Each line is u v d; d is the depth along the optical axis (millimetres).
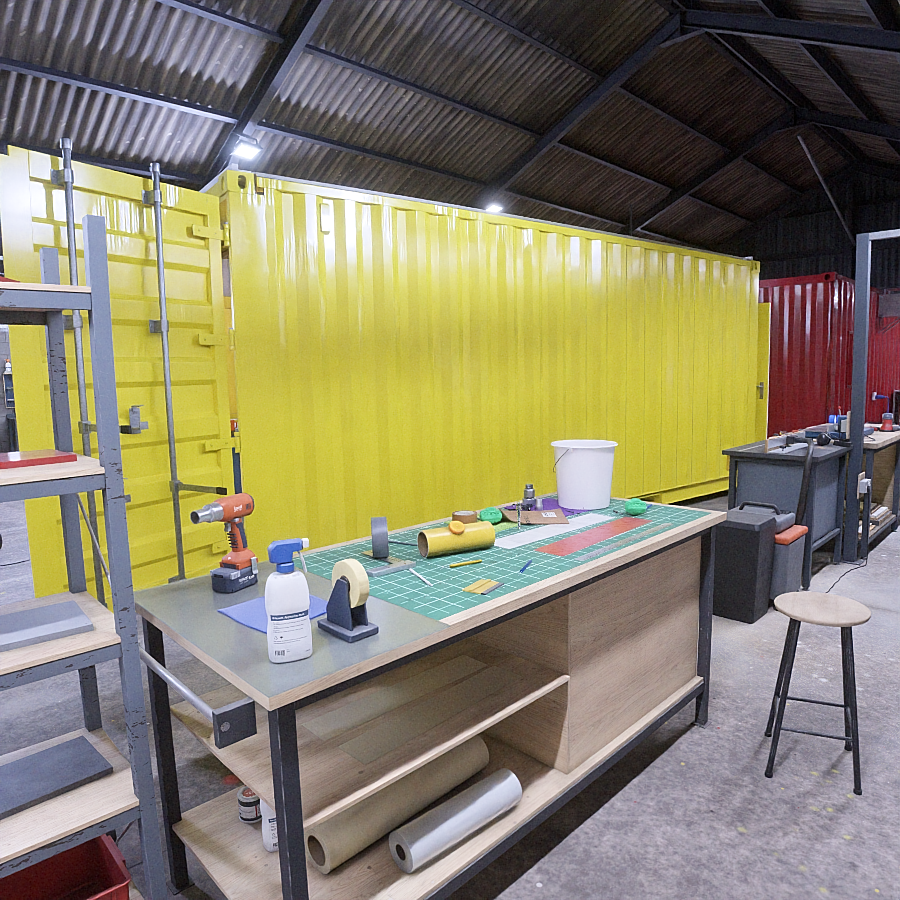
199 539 3681
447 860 1632
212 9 6425
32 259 2821
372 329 4365
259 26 6798
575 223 13648
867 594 4046
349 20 7138
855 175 14866
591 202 12993
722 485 7199
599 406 5772
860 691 2829
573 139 10756
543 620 1992
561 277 5351
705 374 6745
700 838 1966
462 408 4860
